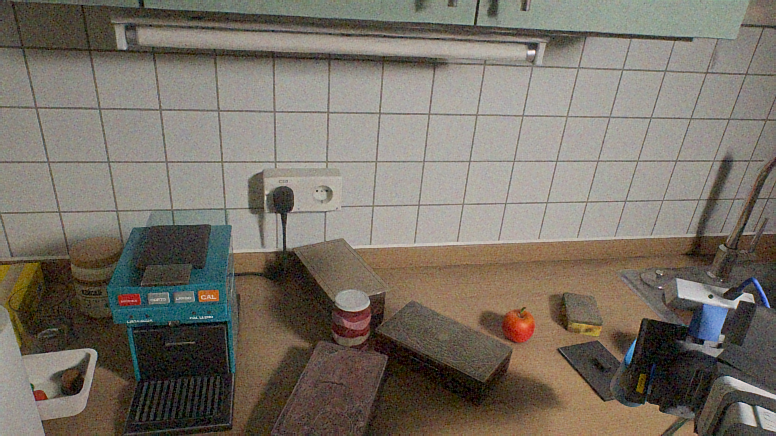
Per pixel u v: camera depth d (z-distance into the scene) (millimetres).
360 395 809
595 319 1050
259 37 760
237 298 1056
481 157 1144
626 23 738
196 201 1067
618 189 1252
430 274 1208
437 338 939
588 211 1265
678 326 623
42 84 918
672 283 615
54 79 918
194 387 840
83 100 942
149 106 967
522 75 1077
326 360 870
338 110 1038
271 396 858
